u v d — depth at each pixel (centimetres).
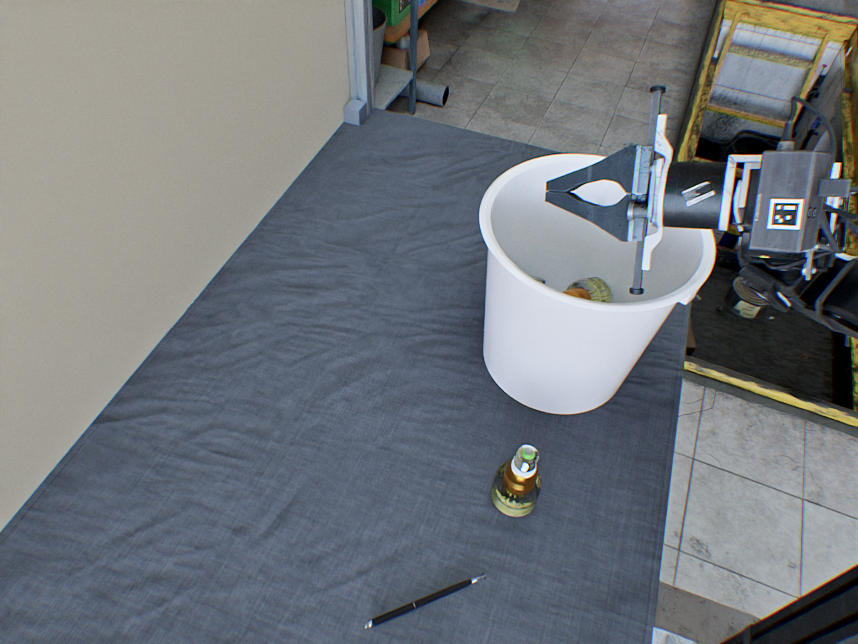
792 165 39.7
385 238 108.3
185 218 88.9
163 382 87.2
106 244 75.5
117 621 67.2
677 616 101.8
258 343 92.3
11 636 65.8
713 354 215.3
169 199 84.3
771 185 40.7
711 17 360.6
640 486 79.9
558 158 81.2
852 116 308.8
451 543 74.2
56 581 69.6
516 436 83.9
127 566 70.9
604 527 76.2
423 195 116.4
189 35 78.7
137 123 74.5
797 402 184.1
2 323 64.6
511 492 74.0
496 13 352.4
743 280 66.0
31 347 69.1
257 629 67.2
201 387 86.9
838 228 51.6
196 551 72.3
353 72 126.0
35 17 58.1
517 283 69.8
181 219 88.1
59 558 71.2
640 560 73.8
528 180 81.2
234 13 85.9
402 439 82.9
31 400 71.4
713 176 49.6
